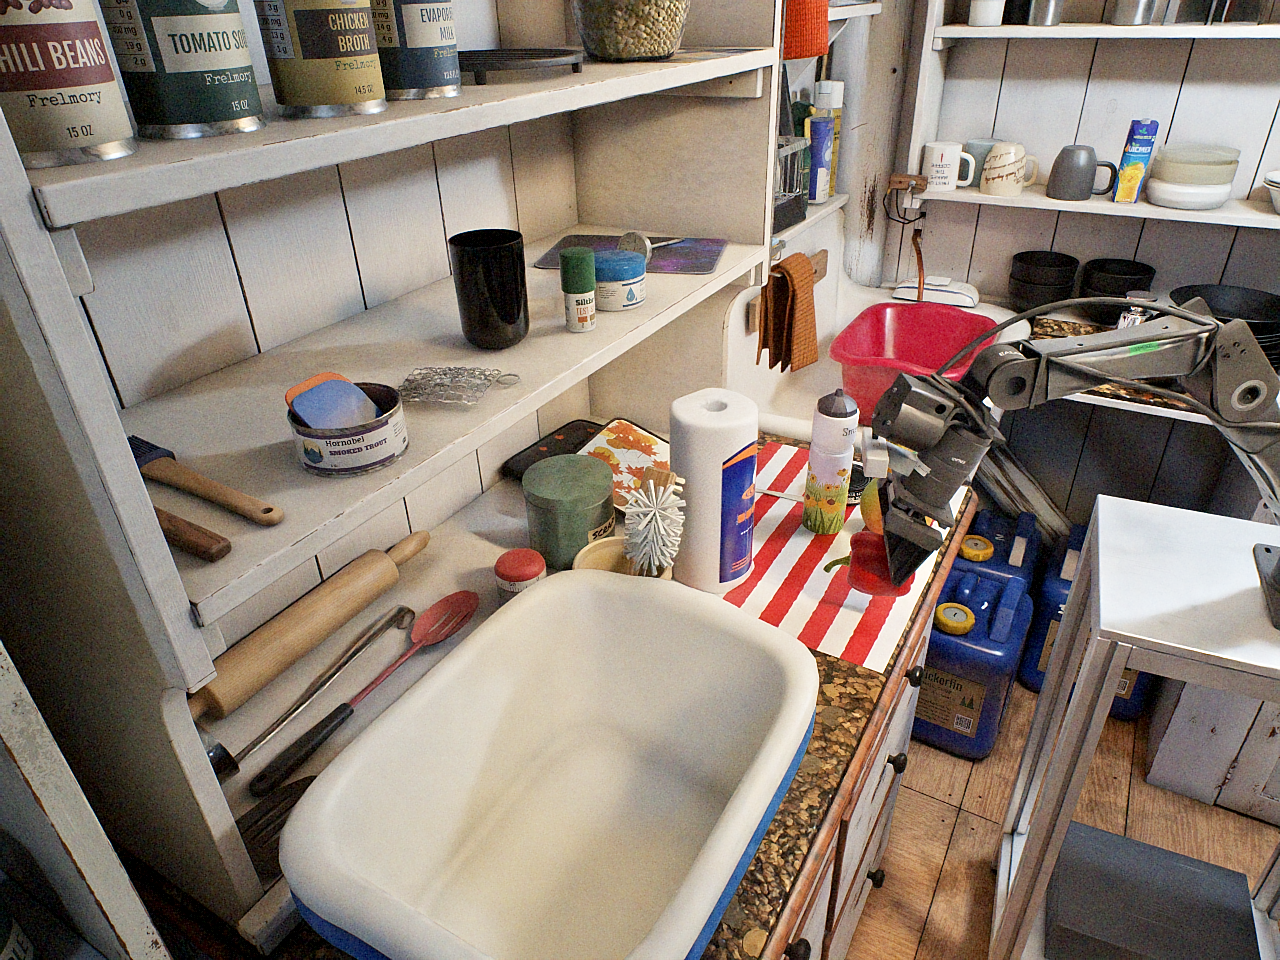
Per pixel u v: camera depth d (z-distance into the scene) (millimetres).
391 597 1062
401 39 637
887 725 1322
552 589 829
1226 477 1948
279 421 739
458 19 1011
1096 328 1929
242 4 779
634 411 1442
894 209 2159
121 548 486
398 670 948
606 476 1088
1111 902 1430
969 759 2008
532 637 819
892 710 1348
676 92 1130
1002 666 1841
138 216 743
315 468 651
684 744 842
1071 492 2258
